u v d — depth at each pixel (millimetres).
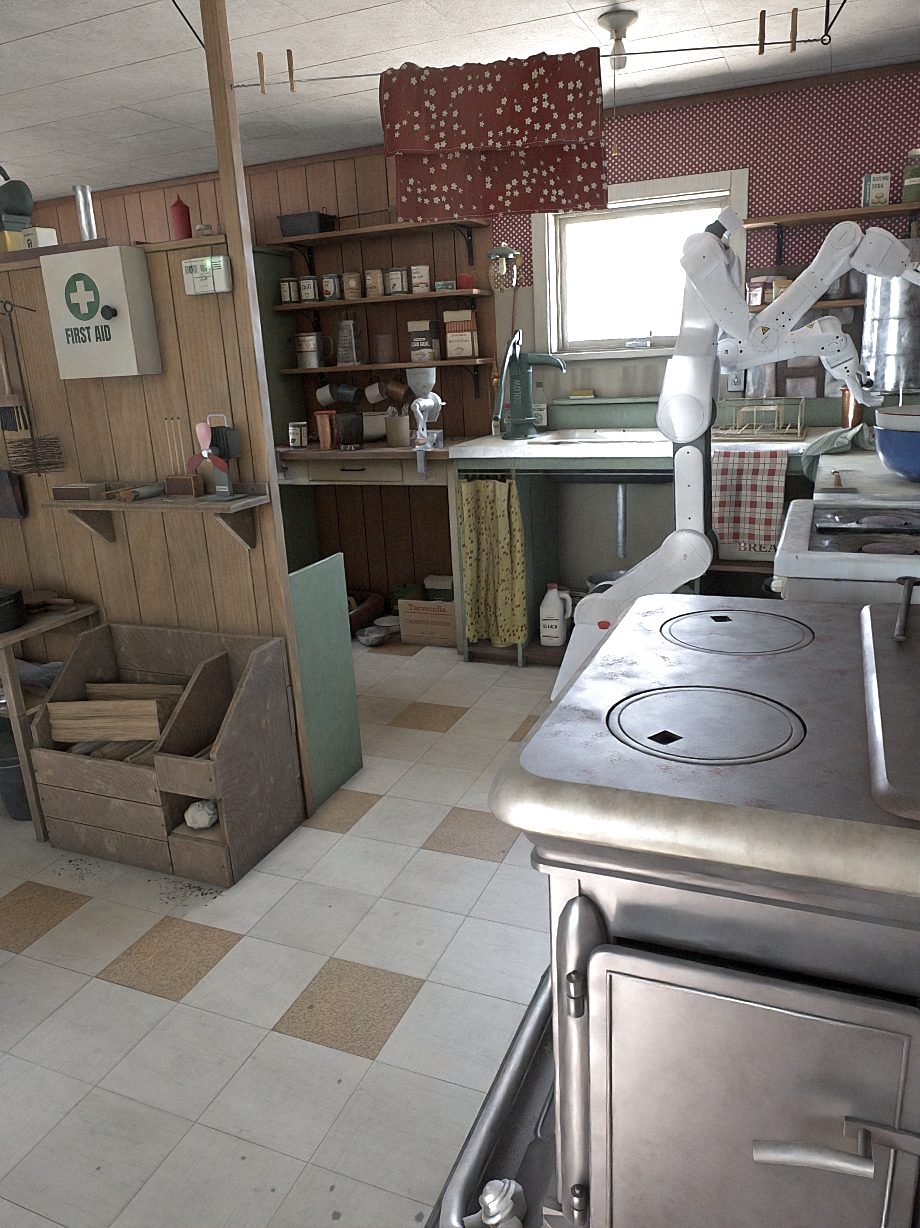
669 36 2608
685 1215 774
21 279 2321
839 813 644
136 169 3946
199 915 2064
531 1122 1105
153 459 2323
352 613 4049
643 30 2547
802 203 3213
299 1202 1339
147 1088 1570
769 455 2891
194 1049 1656
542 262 3621
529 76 1898
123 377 2283
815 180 3177
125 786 2203
